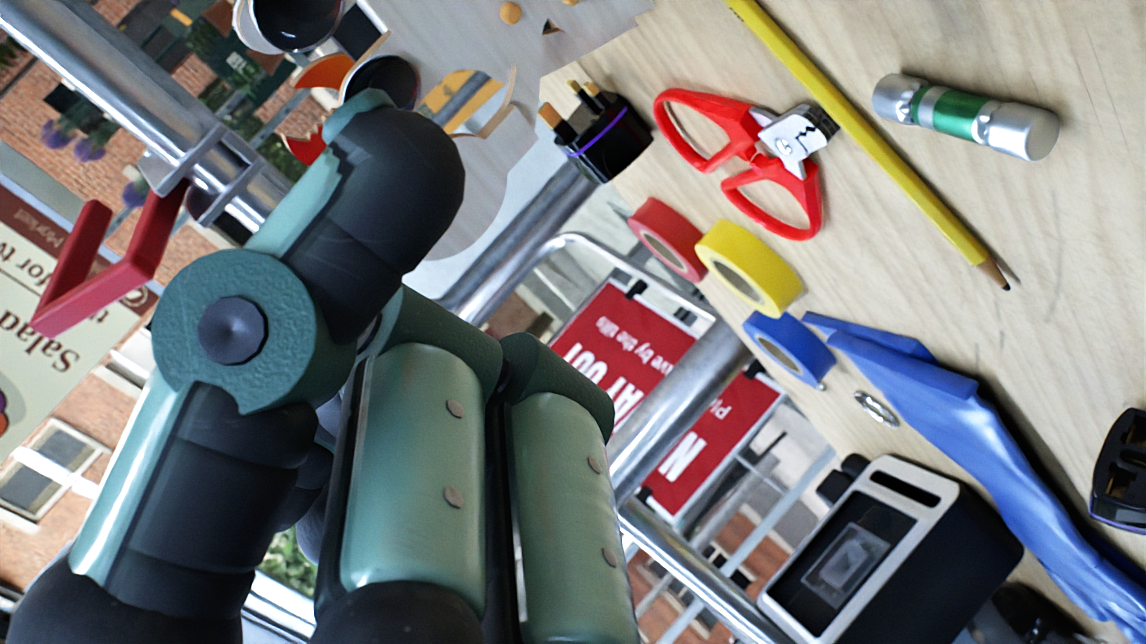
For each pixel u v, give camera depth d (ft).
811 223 1.441
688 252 2.087
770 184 1.527
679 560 3.236
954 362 1.582
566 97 1.989
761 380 5.510
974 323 1.383
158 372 0.287
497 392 0.384
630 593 0.328
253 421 0.282
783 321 2.105
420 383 0.327
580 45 1.288
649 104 1.639
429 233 0.301
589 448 0.364
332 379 0.309
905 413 1.847
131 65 1.956
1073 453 1.524
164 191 2.023
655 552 3.185
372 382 0.331
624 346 6.270
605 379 6.195
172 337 0.283
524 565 0.316
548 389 0.380
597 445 0.371
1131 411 1.192
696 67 1.357
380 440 0.307
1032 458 1.696
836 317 1.867
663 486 5.466
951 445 1.817
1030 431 1.587
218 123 2.029
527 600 0.306
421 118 0.302
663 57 1.417
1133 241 0.924
